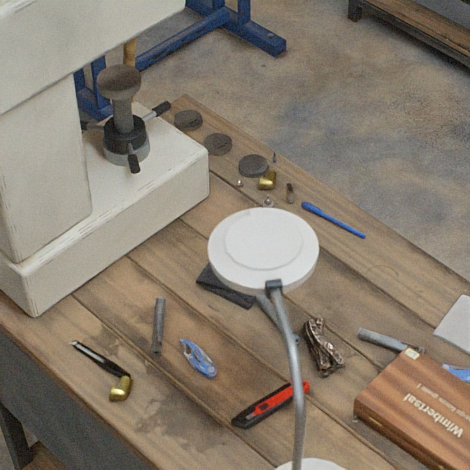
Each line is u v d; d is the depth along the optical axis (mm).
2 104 1665
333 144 3622
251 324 2013
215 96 3782
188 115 2364
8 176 1781
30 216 1878
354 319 2020
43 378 2105
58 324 2015
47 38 1655
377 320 2018
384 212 3423
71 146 1856
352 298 2051
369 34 4012
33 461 2690
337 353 1916
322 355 1925
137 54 3941
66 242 1970
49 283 1988
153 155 2111
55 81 1725
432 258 2114
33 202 1864
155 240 2147
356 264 2105
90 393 1917
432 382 1867
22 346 2003
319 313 2029
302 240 1617
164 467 1822
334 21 4064
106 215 2012
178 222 2177
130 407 1898
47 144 1808
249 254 1596
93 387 1925
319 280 2080
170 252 2126
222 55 3931
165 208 2126
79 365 1956
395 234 2154
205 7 4044
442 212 3423
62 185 1896
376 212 3423
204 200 2215
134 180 2067
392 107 3744
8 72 1635
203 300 2050
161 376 1939
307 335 1969
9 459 2857
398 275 2087
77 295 2059
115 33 1761
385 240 2144
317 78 3844
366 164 3561
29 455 2668
